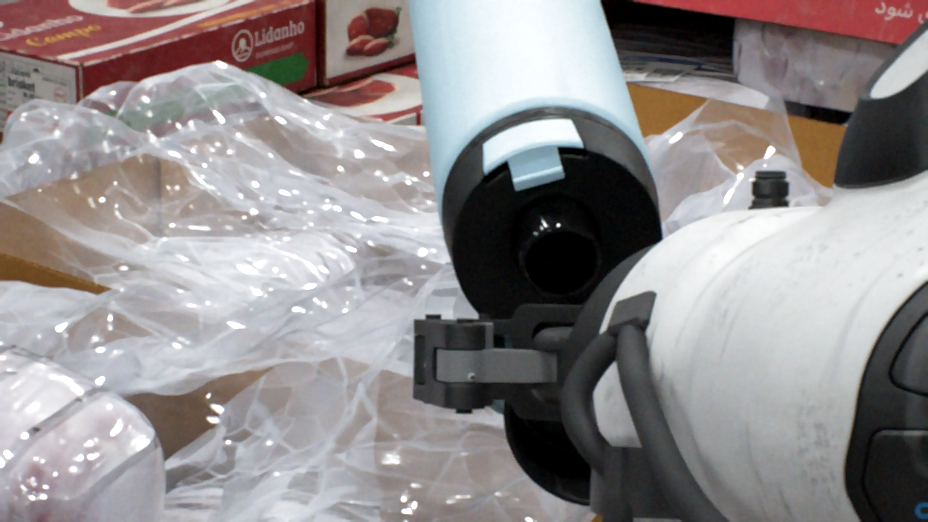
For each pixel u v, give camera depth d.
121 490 1.107
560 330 0.709
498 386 0.755
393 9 4.616
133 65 4.089
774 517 0.518
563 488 0.810
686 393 0.570
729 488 0.539
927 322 0.476
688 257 0.602
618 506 0.586
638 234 0.792
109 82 4.050
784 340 0.506
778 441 0.503
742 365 0.522
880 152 0.542
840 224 0.529
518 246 0.781
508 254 0.793
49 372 1.135
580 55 0.842
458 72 0.849
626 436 0.614
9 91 4.107
